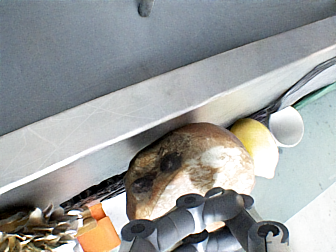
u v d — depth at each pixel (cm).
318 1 29.4
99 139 16.6
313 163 92.4
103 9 21.8
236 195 15.9
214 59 20.6
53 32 20.1
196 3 24.4
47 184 18.0
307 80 33.4
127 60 20.9
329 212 87.9
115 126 17.1
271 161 34.9
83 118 16.8
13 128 17.2
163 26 22.7
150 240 13.3
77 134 16.4
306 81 33.8
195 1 24.5
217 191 18.3
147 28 22.2
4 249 16.3
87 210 44.2
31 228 18.9
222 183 20.5
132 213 19.3
